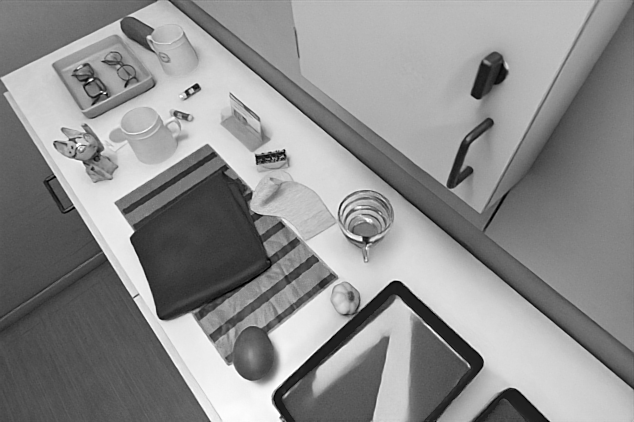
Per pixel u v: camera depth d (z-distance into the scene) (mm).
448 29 308
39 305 1625
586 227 422
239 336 575
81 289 1655
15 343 1556
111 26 1047
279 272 668
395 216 711
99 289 1651
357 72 436
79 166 811
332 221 710
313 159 786
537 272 532
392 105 422
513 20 263
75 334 1560
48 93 928
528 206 471
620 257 412
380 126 465
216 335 621
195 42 993
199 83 916
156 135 759
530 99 289
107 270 1693
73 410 1421
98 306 1613
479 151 362
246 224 699
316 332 616
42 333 1570
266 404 568
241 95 889
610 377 561
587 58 288
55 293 1641
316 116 821
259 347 554
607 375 562
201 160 800
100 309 1607
